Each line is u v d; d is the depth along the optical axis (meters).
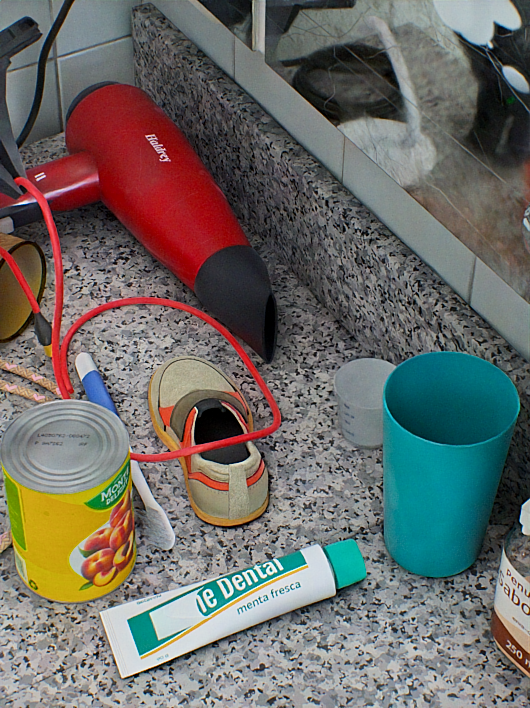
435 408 0.972
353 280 1.113
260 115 1.179
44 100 1.329
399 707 0.912
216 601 0.941
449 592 0.975
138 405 1.092
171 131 1.202
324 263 1.144
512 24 0.644
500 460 0.917
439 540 0.951
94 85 1.250
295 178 1.137
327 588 0.949
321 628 0.953
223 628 0.934
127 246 1.220
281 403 1.095
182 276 1.141
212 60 1.242
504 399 0.937
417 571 0.979
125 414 1.085
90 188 1.202
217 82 1.211
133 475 1.033
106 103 1.219
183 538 1.004
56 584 0.953
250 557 0.993
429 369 0.951
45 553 0.935
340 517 1.019
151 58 1.290
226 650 0.940
